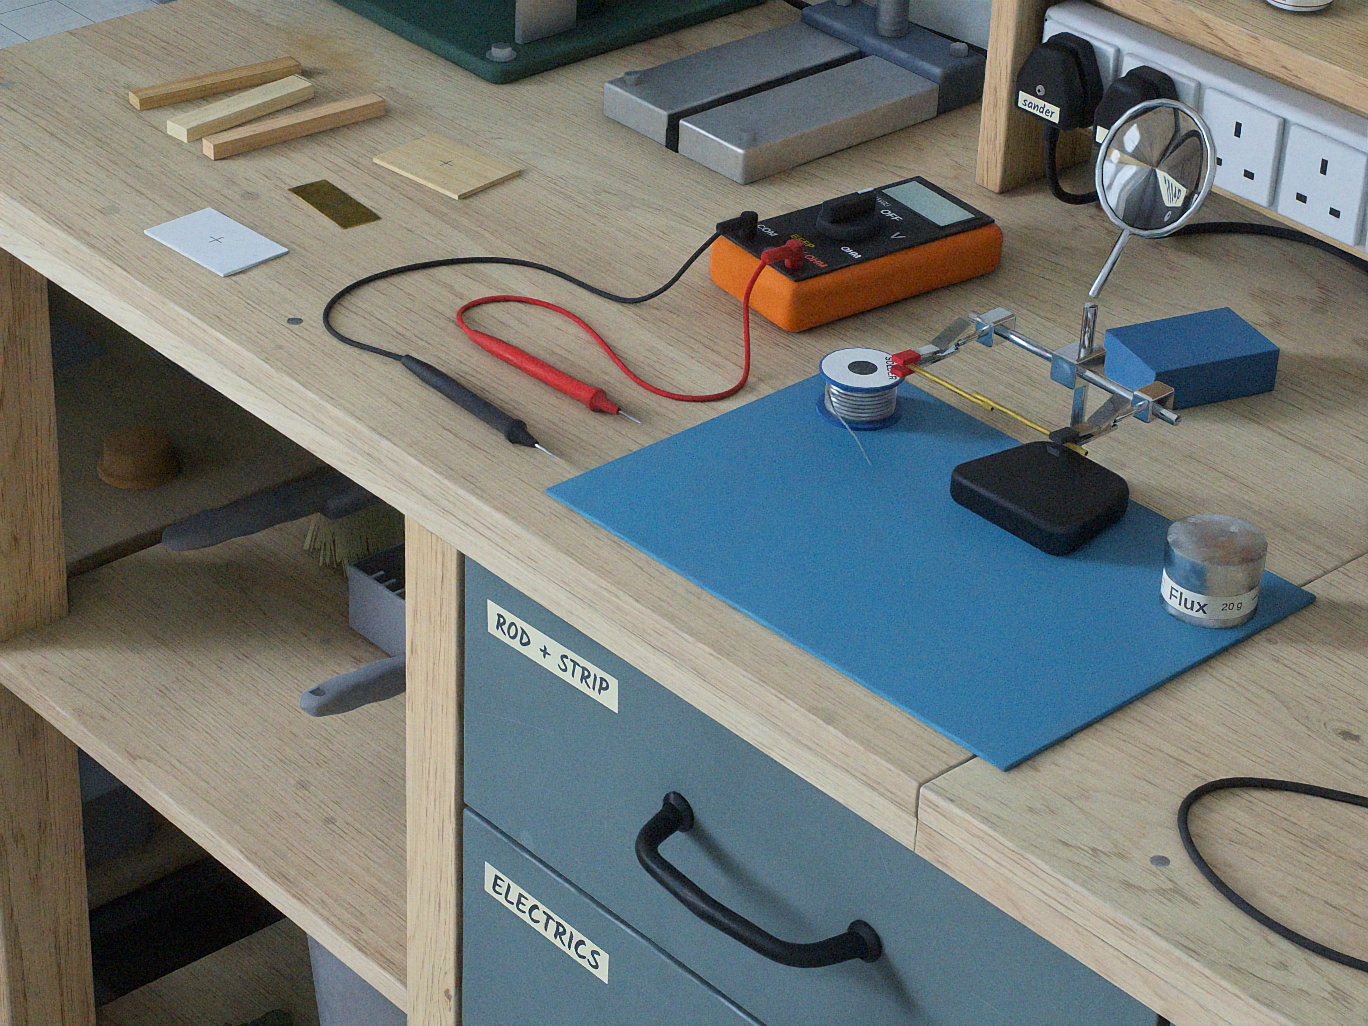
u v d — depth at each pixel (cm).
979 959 145.7
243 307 174.9
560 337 173.4
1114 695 146.0
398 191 187.7
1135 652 149.0
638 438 164.5
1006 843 137.0
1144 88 177.3
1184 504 161.1
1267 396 170.8
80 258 180.8
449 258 180.7
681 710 156.8
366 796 202.4
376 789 203.1
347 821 200.1
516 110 197.9
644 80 197.0
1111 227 187.3
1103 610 151.9
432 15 206.8
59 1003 232.8
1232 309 179.1
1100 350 156.1
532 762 168.2
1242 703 146.4
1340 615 152.9
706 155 191.6
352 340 171.5
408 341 172.3
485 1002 179.6
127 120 194.5
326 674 213.6
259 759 205.3
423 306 175.8
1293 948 131.5
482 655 168.5
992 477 158.6
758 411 166.8
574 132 195.5
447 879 178.4
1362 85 167.1
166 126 194.0
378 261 180.1
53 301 265.4
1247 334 171.2
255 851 197.2
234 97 195.7
